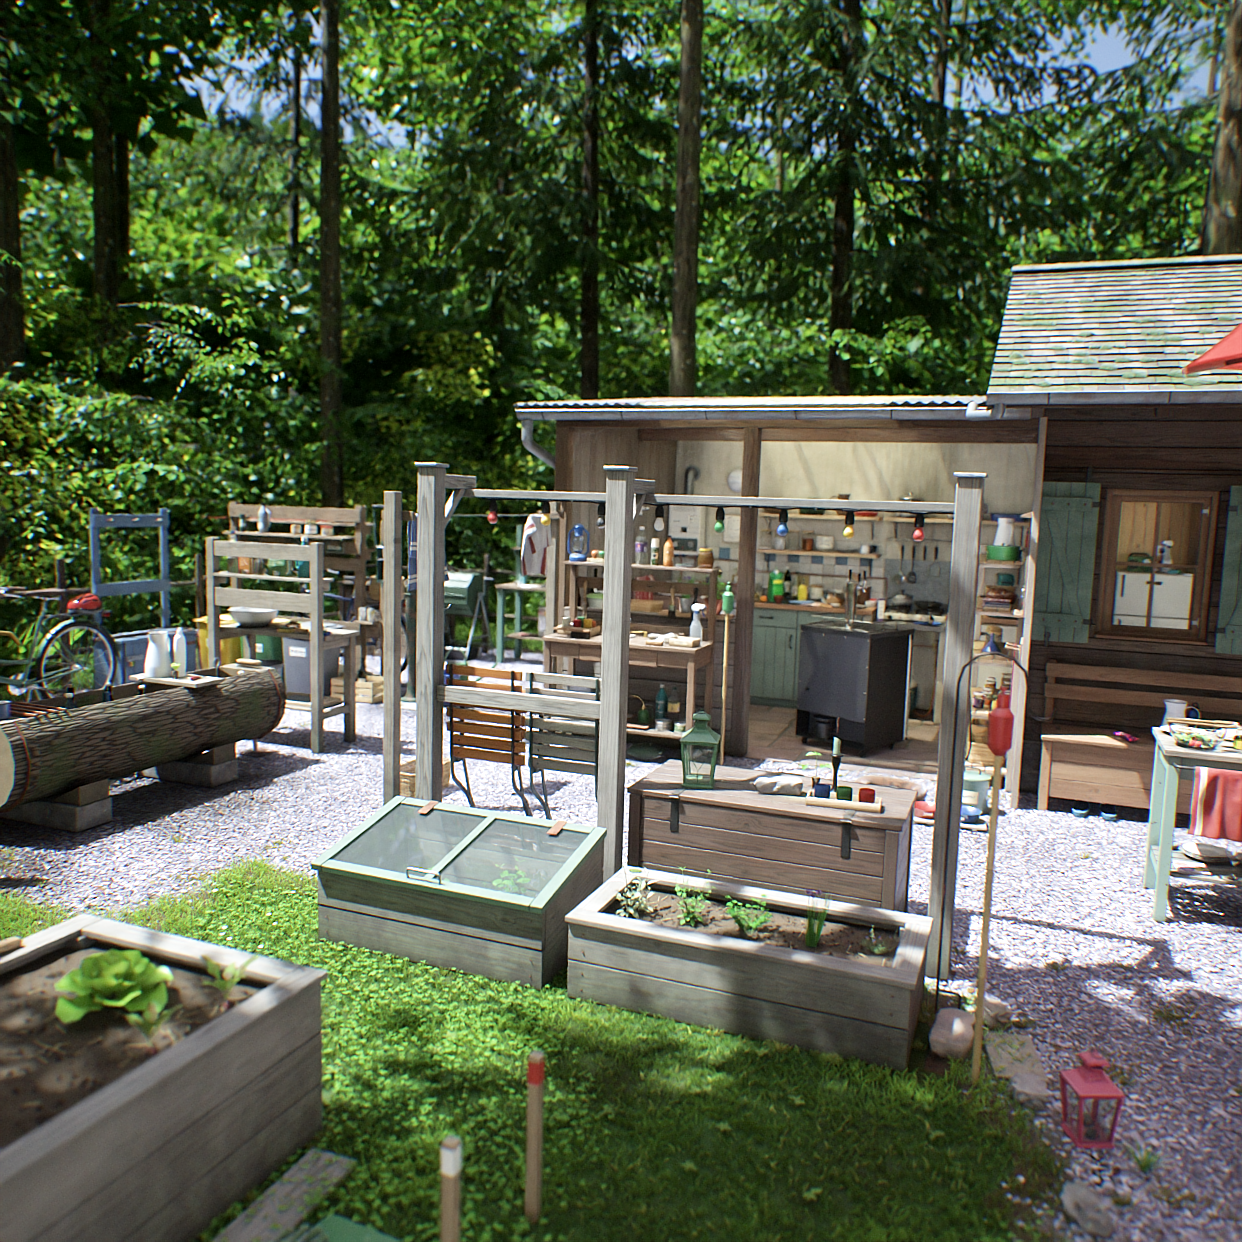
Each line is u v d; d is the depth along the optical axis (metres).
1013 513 8.605
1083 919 4.500
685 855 4.245
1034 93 20.471
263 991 2.652
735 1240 2.428
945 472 8.773
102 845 5.028
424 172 38.796
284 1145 2.673
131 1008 2.580
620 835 4.344
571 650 6.980
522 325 24.251
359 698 8.554
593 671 7.528
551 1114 2.921
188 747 5.932
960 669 3.720
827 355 20.056
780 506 4.225
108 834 5.169
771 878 4.117
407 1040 3.298
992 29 16.107
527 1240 2.398
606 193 17.637
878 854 3.949
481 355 21.153
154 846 5.024
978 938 4.244
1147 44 17.870
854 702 7.194
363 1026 3.354
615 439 8.248
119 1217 2.181
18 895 4.367
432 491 4.461
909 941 3.466
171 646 8.577
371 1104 2.947
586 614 7.319
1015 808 6.088
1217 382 5.251
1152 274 7.149
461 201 16.138
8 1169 1.936
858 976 3.218
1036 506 5.887
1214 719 6.069
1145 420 6.059
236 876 4.600
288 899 4.389
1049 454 6.261
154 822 5.394
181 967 2.887
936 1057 3.313
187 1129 2.349
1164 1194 2.666
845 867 4.001
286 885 4.583
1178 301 6.549
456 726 4.641
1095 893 4.782
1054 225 20.036
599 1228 2.478
